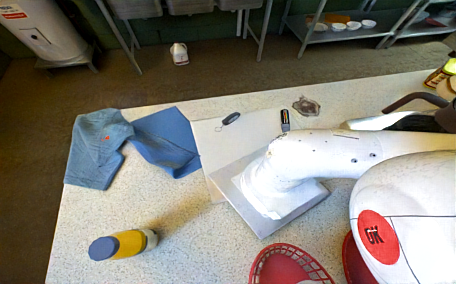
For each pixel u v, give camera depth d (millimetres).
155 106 651
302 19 2252
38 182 1399
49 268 401
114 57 2232
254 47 2334
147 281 388
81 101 1846
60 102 1839
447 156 66
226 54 2257
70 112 1769
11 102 1841
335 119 617
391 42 2222
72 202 475
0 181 1404
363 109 640
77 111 1776
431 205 58
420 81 715
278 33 2508
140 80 2010
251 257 410
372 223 73
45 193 1355
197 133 586
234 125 605
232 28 2350
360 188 89
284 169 254
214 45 2361
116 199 479
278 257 407
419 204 61
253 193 398
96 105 1816
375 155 226
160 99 1857
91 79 2021
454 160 63
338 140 236
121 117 619
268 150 267
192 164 529
